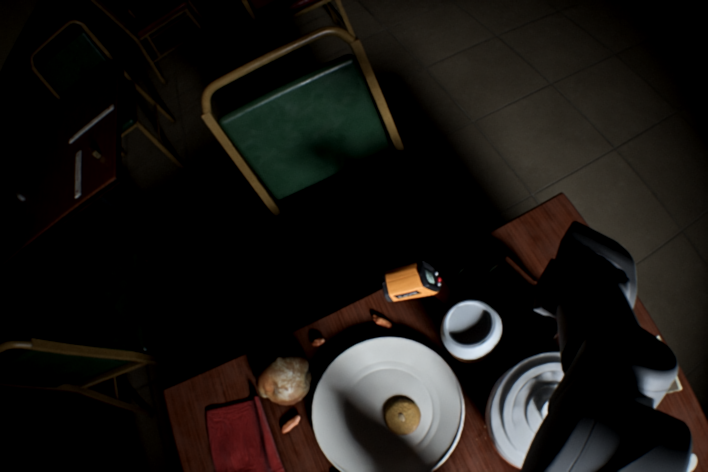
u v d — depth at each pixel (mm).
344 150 1083
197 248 1867
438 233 1062
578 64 1723
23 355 803
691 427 459
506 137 1661
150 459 1462
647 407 146
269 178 1088
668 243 1250
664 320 1145
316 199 1803
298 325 1560
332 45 2282
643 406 146
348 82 929
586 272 319
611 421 139
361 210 1162
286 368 664
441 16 2142
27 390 1108
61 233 1706
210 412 721
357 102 978
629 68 1627
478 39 1976
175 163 2120
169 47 2947
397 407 622
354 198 1187
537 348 612
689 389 489
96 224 2032
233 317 1659
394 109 1909
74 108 1496
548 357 486
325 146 1057
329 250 1134
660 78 1550
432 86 1909
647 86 1555
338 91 941
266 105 919
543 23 1908
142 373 1665
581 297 281
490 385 610
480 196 1577
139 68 2957
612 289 278
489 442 569
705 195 1262
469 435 583
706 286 1129
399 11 2267
